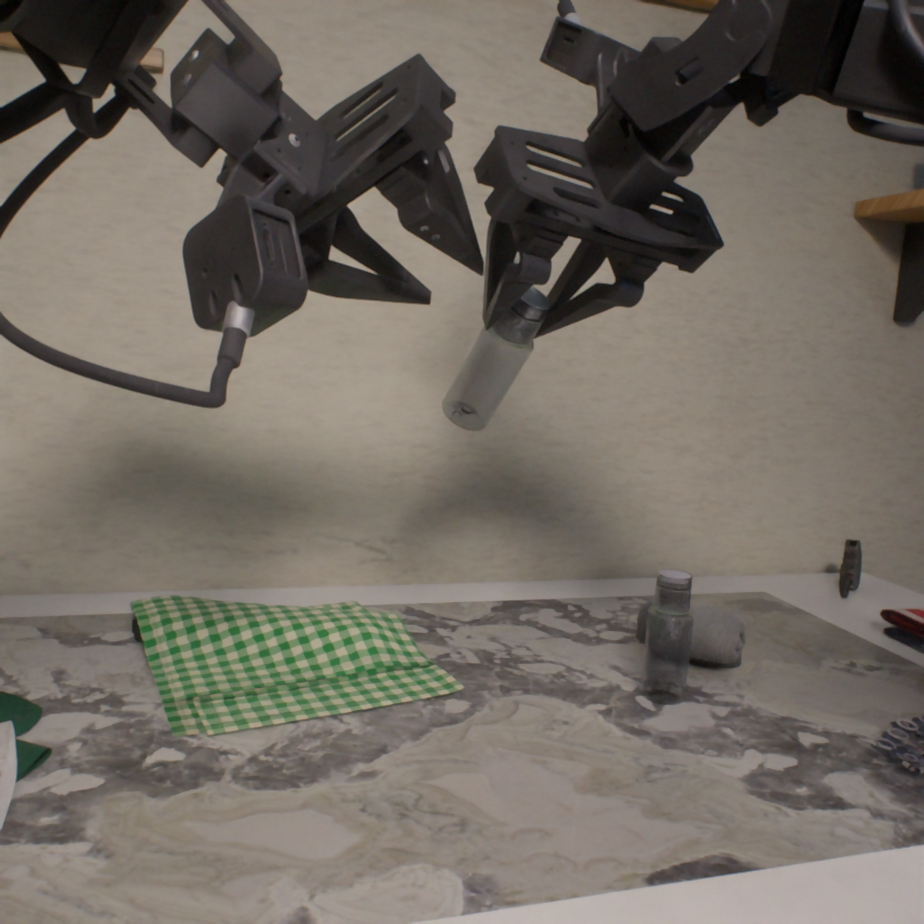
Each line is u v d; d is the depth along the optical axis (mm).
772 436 1046
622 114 426
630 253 471
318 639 674
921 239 1029
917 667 753
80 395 805
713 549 1047
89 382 805
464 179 882
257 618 692
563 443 963
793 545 1082
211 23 788
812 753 573
